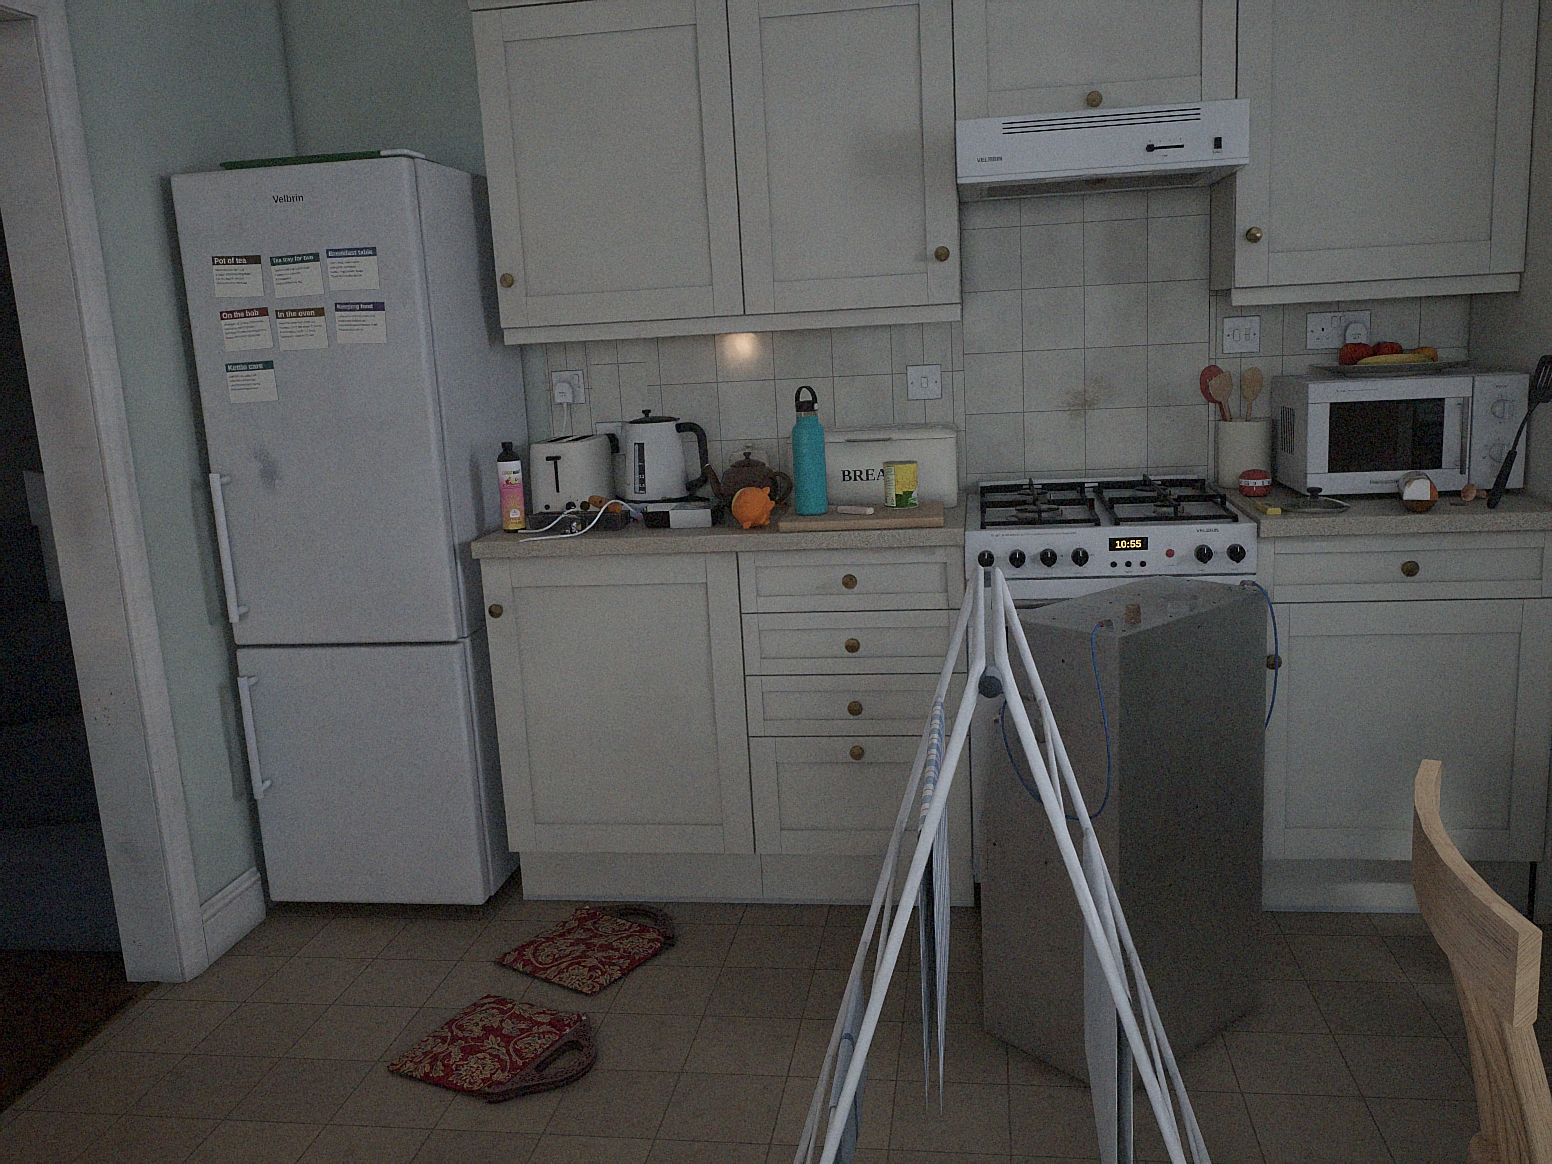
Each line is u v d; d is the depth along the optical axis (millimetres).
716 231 2984
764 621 2872
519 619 2965
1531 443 2742
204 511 2962
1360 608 2679
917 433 3002
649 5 2906
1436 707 2704
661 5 2902
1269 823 2796
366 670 2972
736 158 2964
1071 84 2817
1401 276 2790
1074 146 2684
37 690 3320
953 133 2866
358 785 3035
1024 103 2832
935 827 1282
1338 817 2780
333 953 2938
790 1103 2278
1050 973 2314
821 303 2982
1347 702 2729
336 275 2794
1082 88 2808
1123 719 2111
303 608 2965
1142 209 3125
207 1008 2720
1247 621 2320
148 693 2729
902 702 2871
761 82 2904
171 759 2789
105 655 2701
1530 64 2673
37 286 2558
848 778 2925
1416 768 2735
